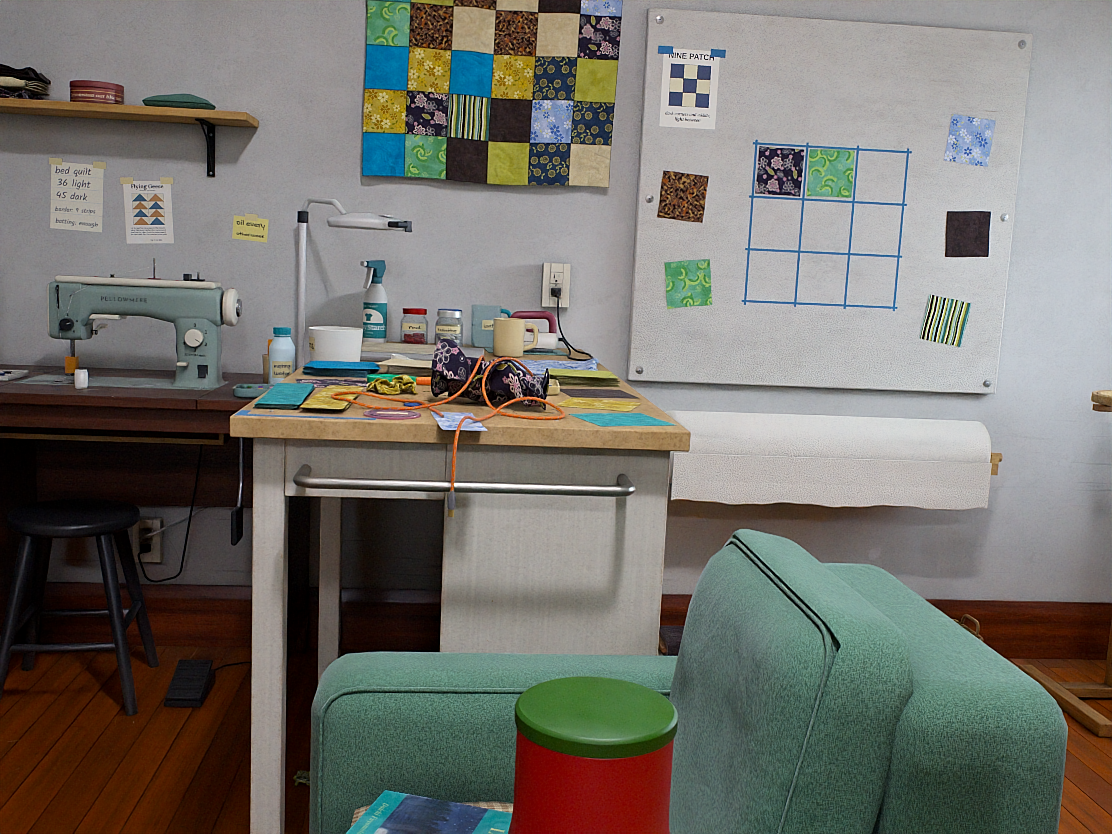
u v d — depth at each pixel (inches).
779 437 112.15
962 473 113.71
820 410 121.65
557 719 13.81
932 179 117.71
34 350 113.55
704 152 115.23
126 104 110.84
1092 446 125.00
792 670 36.64
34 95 109.97
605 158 114.31
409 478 62.71
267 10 110.68
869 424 114.38
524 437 61.33
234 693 106.76
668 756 14.02
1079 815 90.18
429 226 115.14
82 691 105.55
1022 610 126.57
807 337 119.06
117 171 111.70
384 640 120.41
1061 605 127.06
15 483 108.39
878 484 113.11
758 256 117.31
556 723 13.72
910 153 117.07
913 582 125.55
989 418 123.46
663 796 14.02
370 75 111.01
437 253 115.61
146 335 114.30
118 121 111.01
